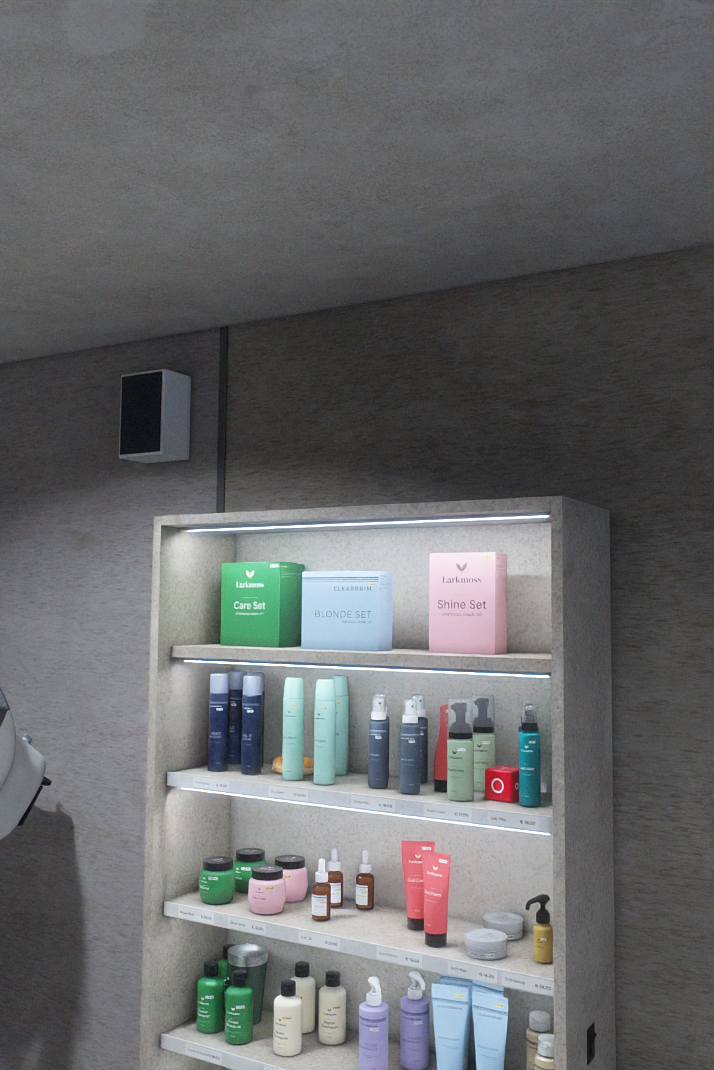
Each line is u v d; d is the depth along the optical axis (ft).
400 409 7.595
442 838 7.053
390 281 7.318
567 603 5.870
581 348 6.911
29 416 9.653
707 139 5.080
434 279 7.264
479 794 6.596
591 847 6.100
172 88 4.633
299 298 7.738
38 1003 9.004
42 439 9.538
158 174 5.553
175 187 5.722
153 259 6.906
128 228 6.347
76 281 7.387
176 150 5.260
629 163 5.359
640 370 6.692
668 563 6.502
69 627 9.169
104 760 8.829
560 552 5.834
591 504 6.791
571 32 4.155
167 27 4.147
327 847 7.517
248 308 8.008
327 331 7.986
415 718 6.611
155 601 7.361
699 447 6.460
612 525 6.707
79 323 8.478
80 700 9.030
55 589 9.297
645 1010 6.361
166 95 4.697
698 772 6.310
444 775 6.655
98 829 8.802
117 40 4.246
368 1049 6.553
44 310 8.117
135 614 8.778
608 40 4.210
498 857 6.835
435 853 6.450
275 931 6.765
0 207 6.033
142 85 4.609
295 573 7.473
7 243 6.629
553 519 5.871
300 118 4.904
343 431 7.837
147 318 8.312
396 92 4.649
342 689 7.342
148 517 8.788
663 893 6.360
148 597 8.717
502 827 6.069
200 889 7.254
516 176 5.533
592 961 6.042
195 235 6.454
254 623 7.413
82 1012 8.733
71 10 4.036
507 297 7.221
